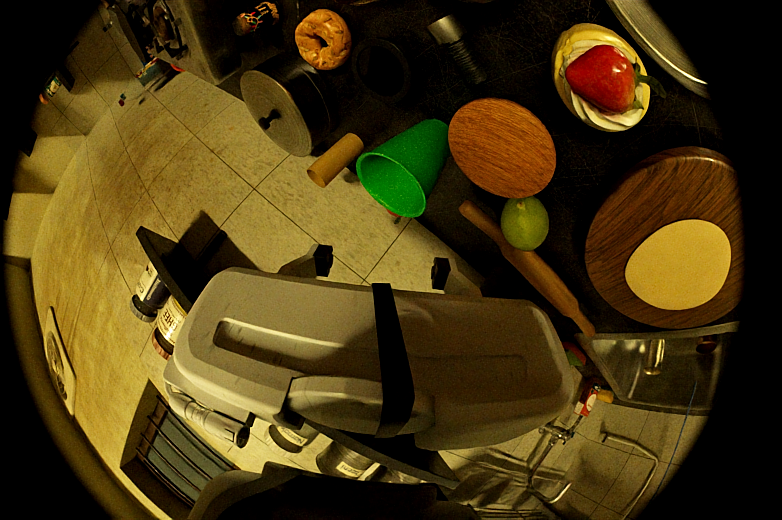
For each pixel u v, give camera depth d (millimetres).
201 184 406
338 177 454
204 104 453
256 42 243
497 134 132
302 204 431
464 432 54
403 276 429
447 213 366
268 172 435
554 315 357
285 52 245
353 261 421
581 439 395
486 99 121
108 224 335
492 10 87
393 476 257
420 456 281
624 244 125
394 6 125
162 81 457
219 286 106
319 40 195
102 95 311
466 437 58
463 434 55
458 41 118
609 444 287
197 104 450
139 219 361
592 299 245
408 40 155
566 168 159
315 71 253
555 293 260
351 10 145
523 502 323
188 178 404
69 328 223
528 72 116
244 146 440
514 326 96
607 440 307
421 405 62
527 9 69
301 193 435
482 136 142
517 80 129
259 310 97
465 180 278
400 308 105
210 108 452
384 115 270
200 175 410
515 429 55
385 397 58
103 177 350
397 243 441
